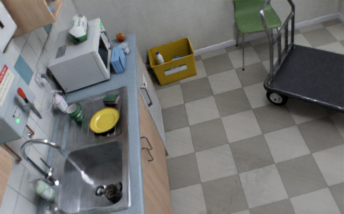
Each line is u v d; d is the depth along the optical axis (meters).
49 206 1.345
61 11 2.407
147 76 2.485
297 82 2.321
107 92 1.873
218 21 3.107
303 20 3.211
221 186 2.193
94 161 1.675
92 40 1.881
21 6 1.424
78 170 1.665
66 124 1.769
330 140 2.201
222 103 2.771
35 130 1.582
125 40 2.273
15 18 1.465
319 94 2.178
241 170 2.241
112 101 1.760
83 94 1.933
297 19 3.193
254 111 2.605
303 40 3.098
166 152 2.482
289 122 2.424
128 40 2.261
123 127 1.621
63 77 1.880
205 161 2.384
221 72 3.075
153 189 1.627
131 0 2.813
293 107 2.520
